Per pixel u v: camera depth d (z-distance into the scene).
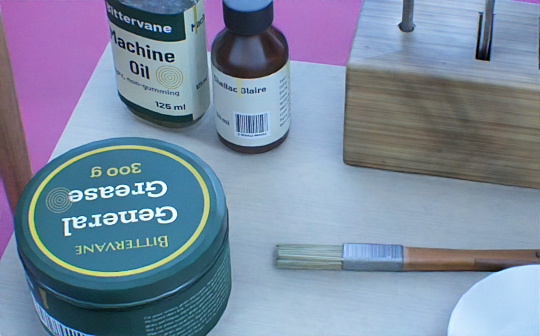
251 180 0.605
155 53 0.592
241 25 0.564
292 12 1.225
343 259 0.550
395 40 0.576
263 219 0.583
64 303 0.489
